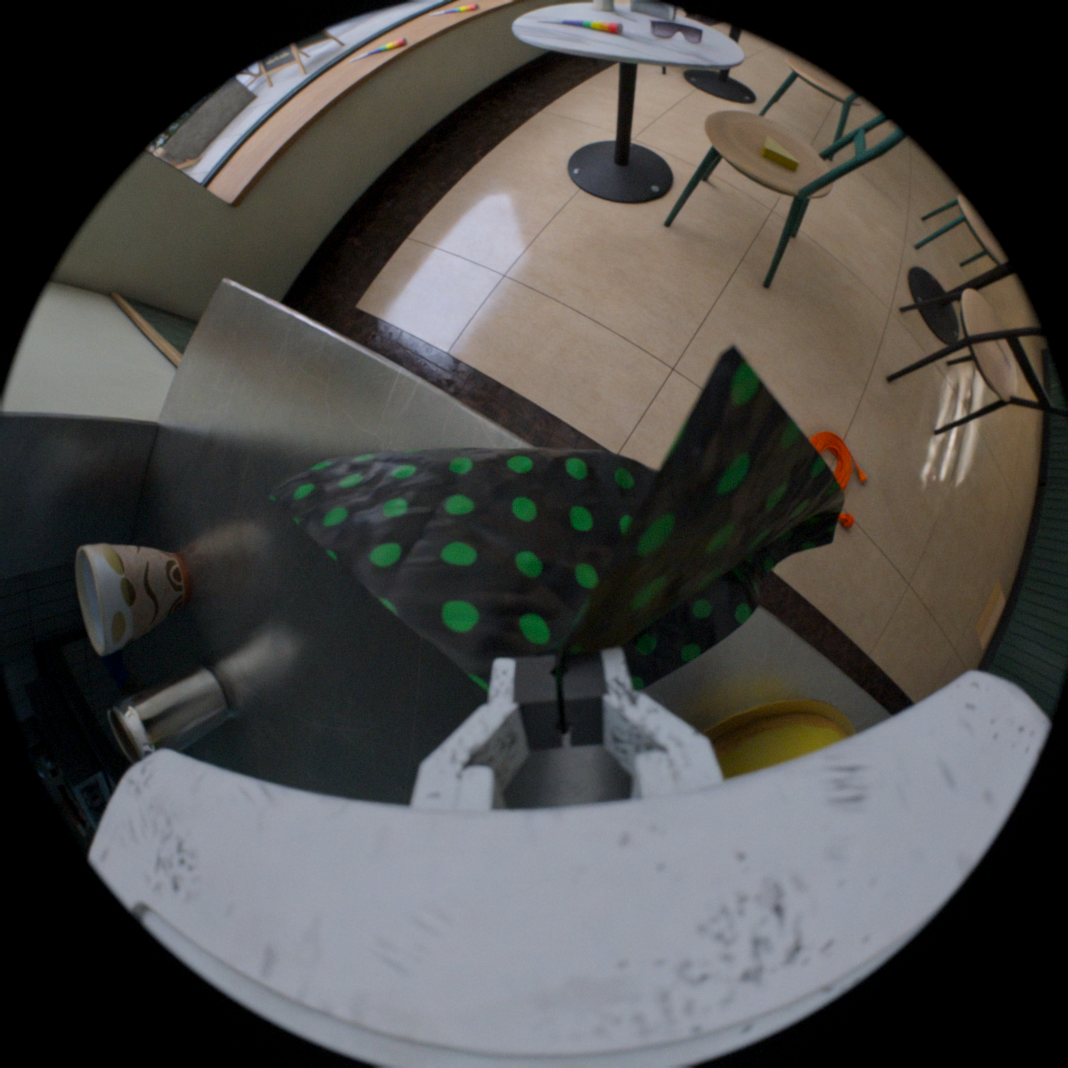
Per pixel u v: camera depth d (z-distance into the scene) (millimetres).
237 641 264
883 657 1083
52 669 527
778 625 215
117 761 580
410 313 1152
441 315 1142
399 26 432
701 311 1048
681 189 985
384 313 1161
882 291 918
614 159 939
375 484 171
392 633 243
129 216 318
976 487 937
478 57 699
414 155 1043
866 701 211
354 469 185
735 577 219
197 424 248
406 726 251
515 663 91
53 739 375
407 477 173
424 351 1161
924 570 1026
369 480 174
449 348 1152
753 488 101
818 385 1024
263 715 270
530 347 1125
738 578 219
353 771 263
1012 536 902
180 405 249
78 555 158
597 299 1083
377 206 1112
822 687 214
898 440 995
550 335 1114
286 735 269
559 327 1108
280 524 245
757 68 717
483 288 1117
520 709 79
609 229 1044
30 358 104
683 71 829
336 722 259
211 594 263
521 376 1138
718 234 998
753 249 988
